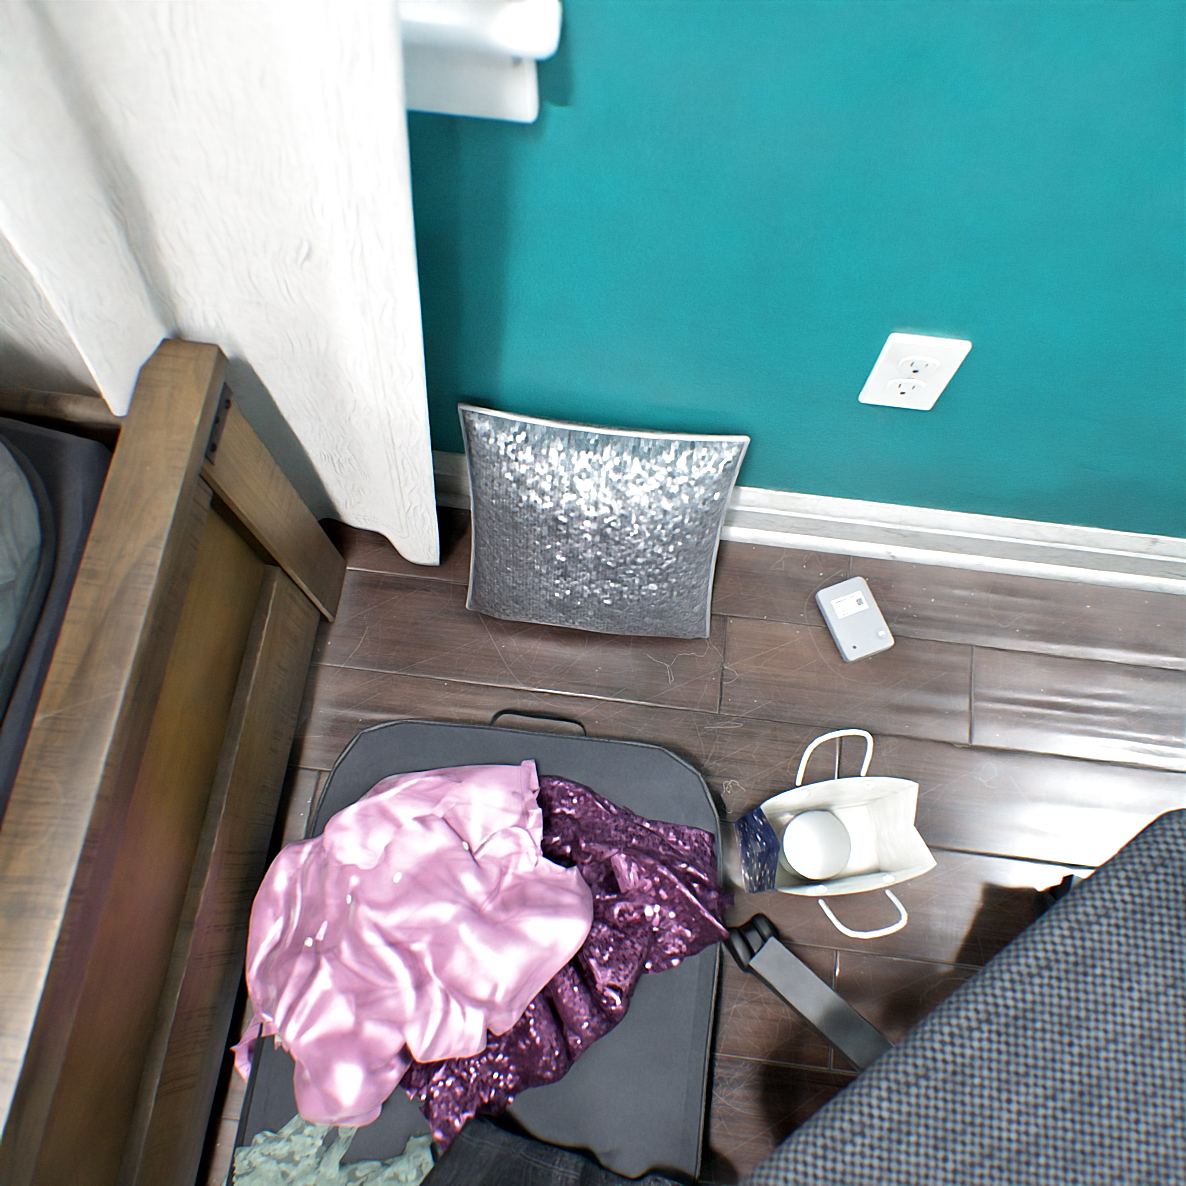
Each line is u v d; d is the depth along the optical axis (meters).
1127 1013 0.665
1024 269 0.767
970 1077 0.656
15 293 0.831
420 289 0.891
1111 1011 0.666
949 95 0.622
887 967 1.141
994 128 0.642
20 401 0.845
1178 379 0.879
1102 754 1.217
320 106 0.550
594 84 0.648
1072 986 0.674
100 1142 0.837
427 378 1.043
